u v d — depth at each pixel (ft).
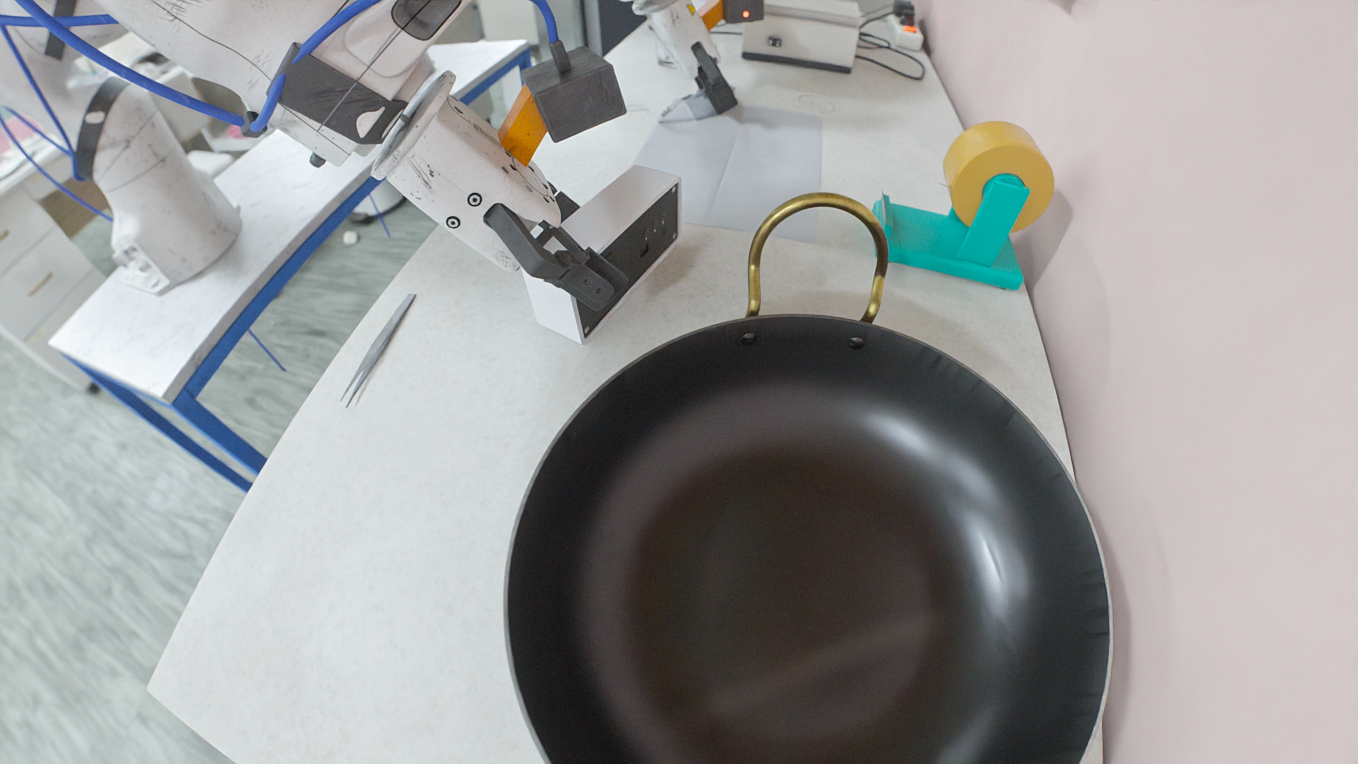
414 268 1.403
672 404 0.971
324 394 1.114
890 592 0.855
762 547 0.915
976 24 2.037
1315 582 0.387
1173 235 0.792
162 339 1.307
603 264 1.027
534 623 0.670
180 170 1.350
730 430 1.026
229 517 3.248
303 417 1.069
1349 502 0.366
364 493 0.959
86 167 1.052
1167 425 0.763
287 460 0.994
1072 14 1.170
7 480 3.114
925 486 0.955
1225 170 0.639
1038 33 1.407
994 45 1.818
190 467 3.490
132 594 2.704
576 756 0.557
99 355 1.257
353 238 5.391
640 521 0.921
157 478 3.382
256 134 0.607
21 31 0.696
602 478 0.891
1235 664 0.472
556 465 0.772
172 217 1.365
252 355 4.331
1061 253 1.263
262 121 0.556
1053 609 0.688
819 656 0.788
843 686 0.754
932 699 0.720
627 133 1.904
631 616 0.821
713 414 1.015
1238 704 0.441
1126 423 0.893
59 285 3.284
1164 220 0.821
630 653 0.777
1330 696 0.318
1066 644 0.628
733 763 0.669
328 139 0.646
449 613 0.823
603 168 1.730
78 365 1.414
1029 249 1.468
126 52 4.798
